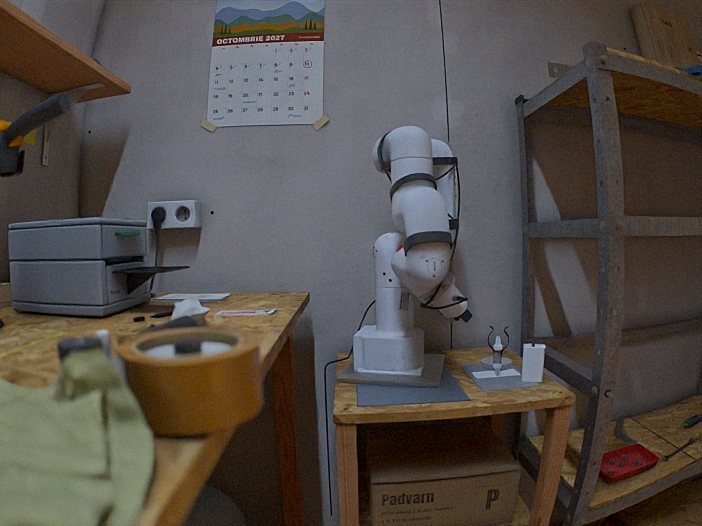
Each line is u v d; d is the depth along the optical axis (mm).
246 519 1056
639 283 1060
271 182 1024
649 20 938
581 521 657
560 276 1052
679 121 968
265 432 1047
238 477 1050
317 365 1044
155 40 1000
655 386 1076
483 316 1050
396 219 753
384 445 874
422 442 883
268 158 1022
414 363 835
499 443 846
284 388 917
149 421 235
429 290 744
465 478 735
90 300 611
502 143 1035
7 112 649
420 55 1021
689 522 776
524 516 755
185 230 1022
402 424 1055
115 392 213
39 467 154
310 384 1045
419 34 1019
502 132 1034
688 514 806
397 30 1017
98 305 613
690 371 1080
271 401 1044
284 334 581
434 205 694
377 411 666
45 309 609
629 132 1044
